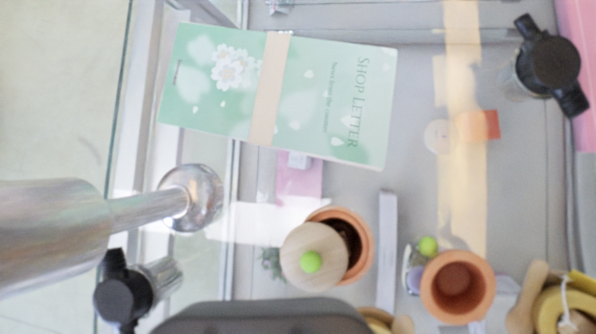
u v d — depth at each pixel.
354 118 0.387
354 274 0.328
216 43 0.439
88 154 1.458
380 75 0.391
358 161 0.377
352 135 0.384
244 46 0.431
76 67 1.557
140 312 0.322
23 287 0.177
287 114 0.403
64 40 1.600
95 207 0.230
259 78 0.418
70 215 0.209
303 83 0.407
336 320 0.080
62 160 1.477
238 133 0.410
